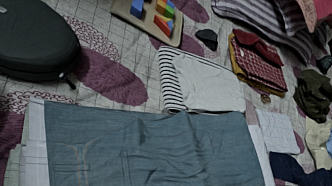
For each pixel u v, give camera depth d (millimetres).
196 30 674
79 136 344
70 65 389
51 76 378
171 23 575
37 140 319
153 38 563
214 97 601
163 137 418
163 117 442
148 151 380
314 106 931
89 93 427
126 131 367
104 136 360
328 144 955
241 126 512
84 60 439
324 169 808
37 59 343
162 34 572
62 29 377
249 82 758
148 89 511
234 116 523
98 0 497
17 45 329
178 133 428
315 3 752
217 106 591
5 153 328
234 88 655
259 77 755
